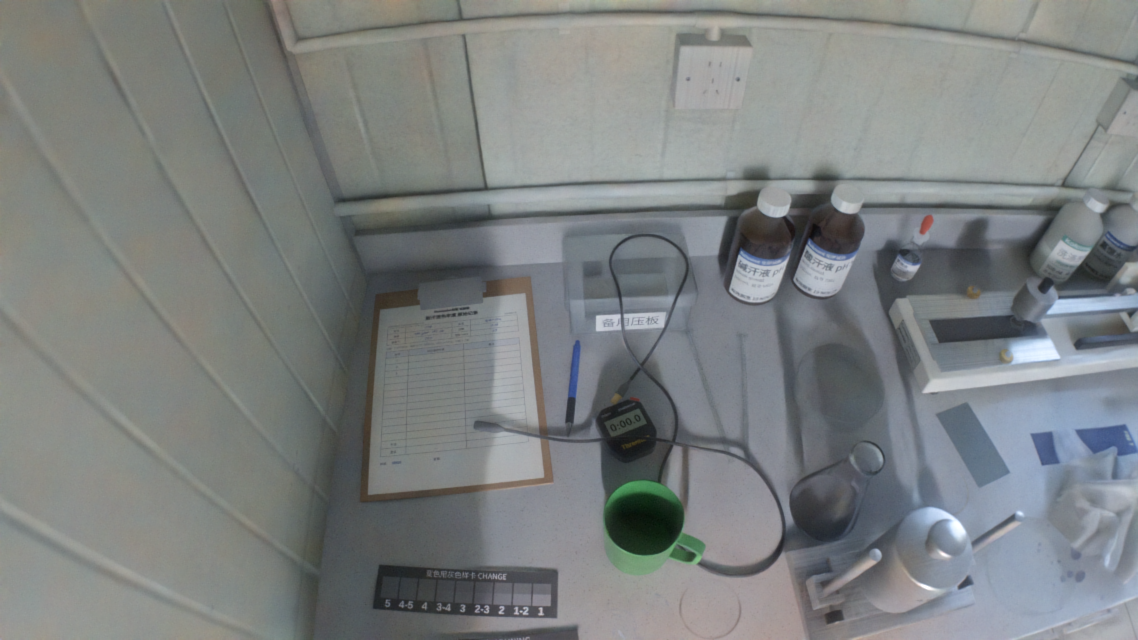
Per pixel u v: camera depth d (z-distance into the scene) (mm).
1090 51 655
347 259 852
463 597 607
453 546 644
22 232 266
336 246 808
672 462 707
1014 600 584
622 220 841
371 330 824
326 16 598
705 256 908
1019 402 747
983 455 701
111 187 348
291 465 626
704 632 587
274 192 615
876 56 681
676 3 625
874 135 781
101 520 319
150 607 353
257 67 563
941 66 690
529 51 663
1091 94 713
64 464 292
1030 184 860
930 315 768
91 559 303
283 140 635
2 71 239
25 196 267
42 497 269
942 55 677
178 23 413
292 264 661
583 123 749
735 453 713
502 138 758
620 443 701
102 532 318
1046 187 847
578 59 676
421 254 864
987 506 658
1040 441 707
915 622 571
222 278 504
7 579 231
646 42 663
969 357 725
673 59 681
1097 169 832
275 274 616
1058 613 568
